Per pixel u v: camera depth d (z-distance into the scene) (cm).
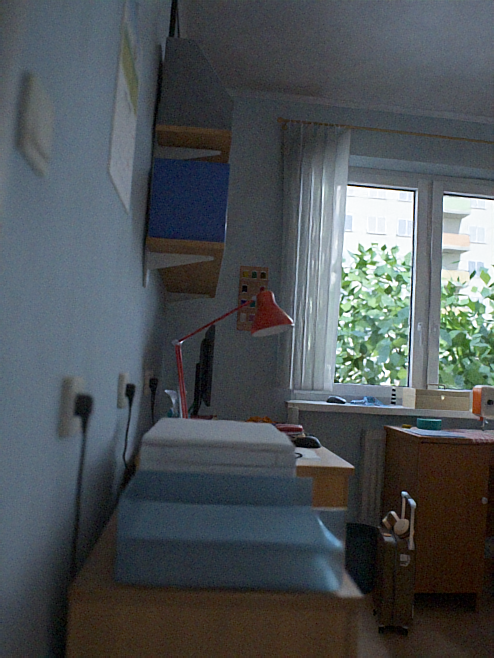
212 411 286.0
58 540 80.8
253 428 136.6
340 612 78.7
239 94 298.7
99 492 114.8
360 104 303.1
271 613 77.9
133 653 76.0
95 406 104.8
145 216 165.3
